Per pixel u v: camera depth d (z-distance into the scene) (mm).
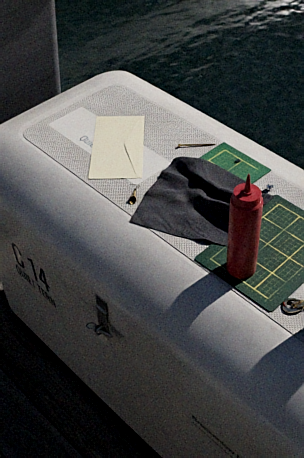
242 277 1135
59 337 1640
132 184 1324
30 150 1424
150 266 1182
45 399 1695
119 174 1351
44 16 1685
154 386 1314
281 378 1016
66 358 1694
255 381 1035
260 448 1052
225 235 1215
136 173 1351
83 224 1277
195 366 1097
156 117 1497
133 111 1516
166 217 1257
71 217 1295
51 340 1711
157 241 1216
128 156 1393
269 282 1133
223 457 1240
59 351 1709
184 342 1112
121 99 1554
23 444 1601
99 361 1497
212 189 1295
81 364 1620
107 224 1259
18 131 1475
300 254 1178
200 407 1193
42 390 1714
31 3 1632
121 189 1320
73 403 1685
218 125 1484
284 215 1252
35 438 1613
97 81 1624
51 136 1455
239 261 1110
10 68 1699
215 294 1125
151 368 1274
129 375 1393
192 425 1270
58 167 1377
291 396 1001
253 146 1425
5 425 1640
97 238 1252
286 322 1073
